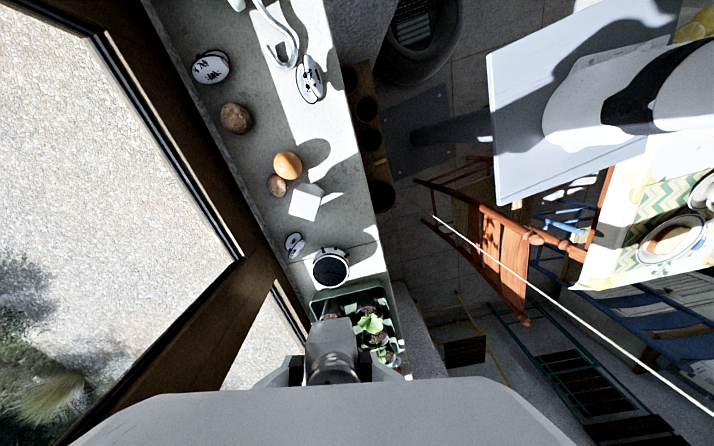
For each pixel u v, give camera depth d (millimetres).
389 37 829
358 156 350
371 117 671
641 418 1057
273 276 403
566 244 861
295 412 80
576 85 337
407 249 1517
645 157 524
